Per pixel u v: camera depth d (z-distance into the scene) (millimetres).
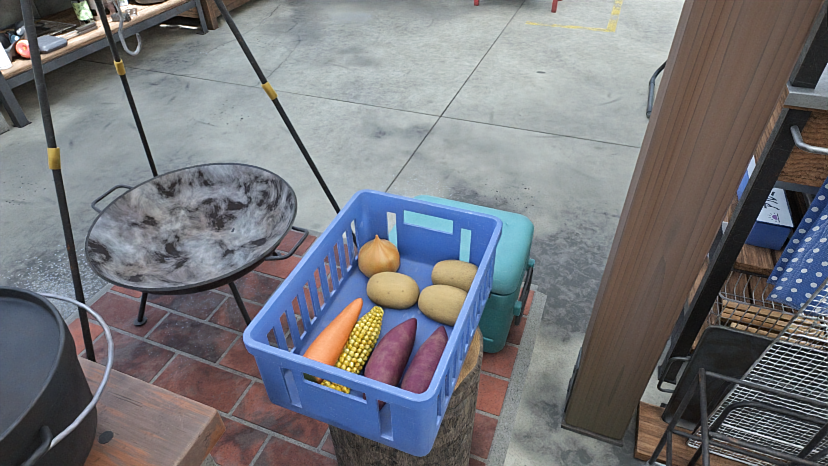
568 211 1720
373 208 914
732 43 580
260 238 1285
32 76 2277
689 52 601
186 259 1261
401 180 1886
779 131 803
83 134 2215
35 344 525
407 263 955
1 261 1599
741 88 604
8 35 2348
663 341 880
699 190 697
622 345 921
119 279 1111
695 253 757
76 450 532
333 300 884
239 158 2032
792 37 557
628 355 930
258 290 1460
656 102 728
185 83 2599
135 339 1335
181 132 2207
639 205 743
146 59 2862
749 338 916
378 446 807
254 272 1518
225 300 1435
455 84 2510
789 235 994
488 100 2368
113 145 2136
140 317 1361
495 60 2727
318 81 2577
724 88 611
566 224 1668
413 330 791
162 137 2177
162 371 1259
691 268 774
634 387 974
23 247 1648
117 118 2322
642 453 1047
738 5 557
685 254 764
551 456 1083
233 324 1365
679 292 808
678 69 617
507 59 2733
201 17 3107
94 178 1947
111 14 2732
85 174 1970
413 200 873
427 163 1969
